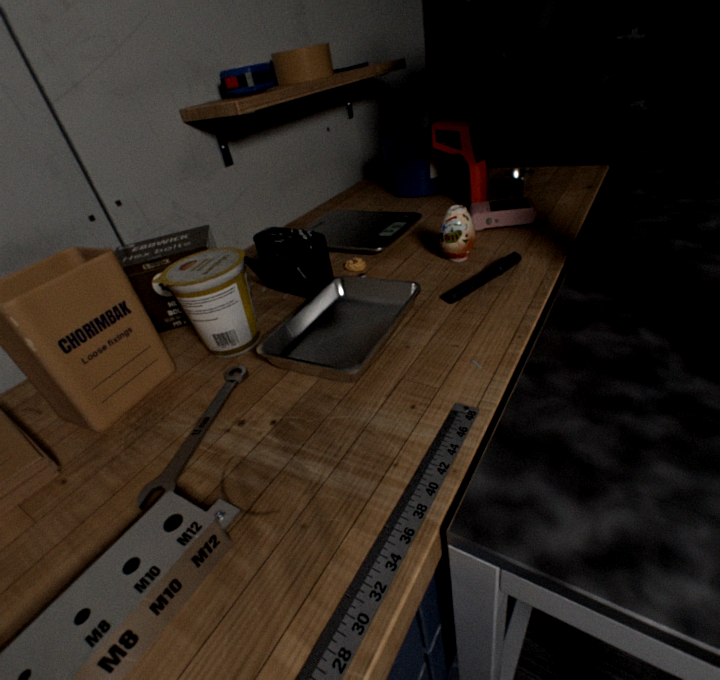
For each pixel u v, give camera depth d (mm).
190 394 444
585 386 353
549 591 249
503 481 293
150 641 248
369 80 1026
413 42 1161
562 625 981
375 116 1077
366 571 263
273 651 236
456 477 310
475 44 423
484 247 621
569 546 250
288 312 555
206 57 659
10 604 284
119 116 570
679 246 518
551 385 360
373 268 623
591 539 251
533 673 918
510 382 391
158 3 584
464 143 693
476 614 319
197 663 237
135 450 388
